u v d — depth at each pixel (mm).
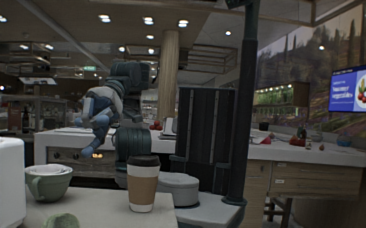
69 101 12884
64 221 340
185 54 5803
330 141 3118
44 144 1768
